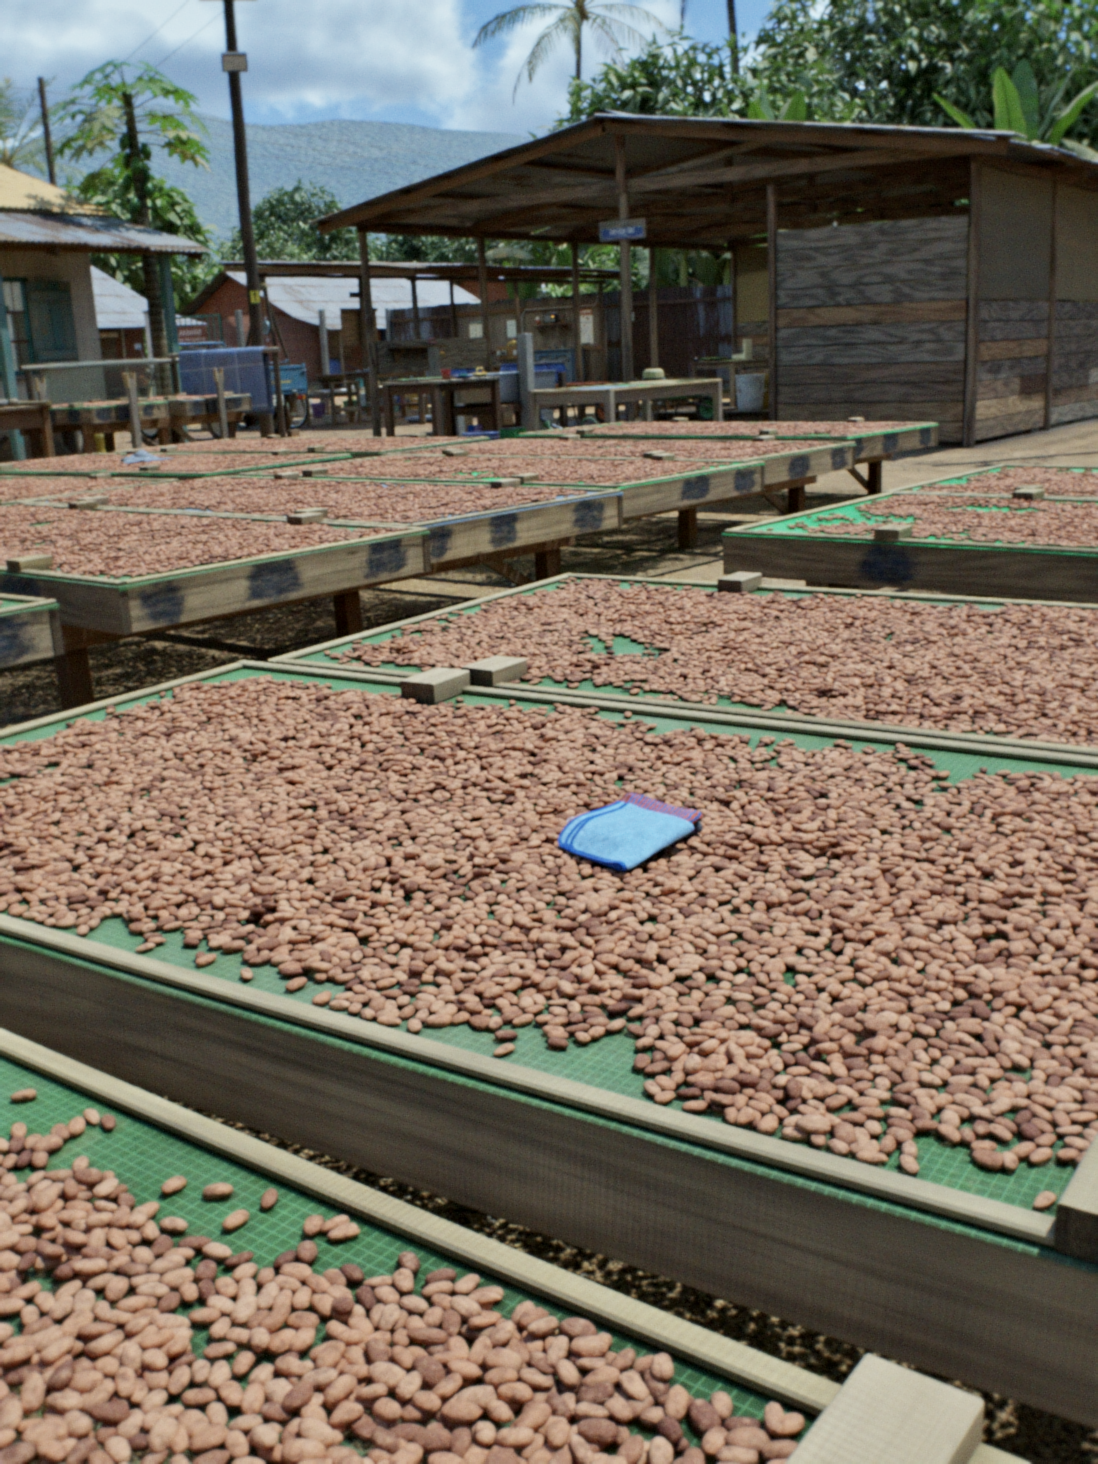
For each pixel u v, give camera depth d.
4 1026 1.627
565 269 23.000
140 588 3.816
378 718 2.455
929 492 5.243
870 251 12.679
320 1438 0.803
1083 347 14.955
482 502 5.331
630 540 7.553
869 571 4.166
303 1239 1.015
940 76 35.656
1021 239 13.044
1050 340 13.989
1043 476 5.667
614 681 2.624
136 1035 1.484
